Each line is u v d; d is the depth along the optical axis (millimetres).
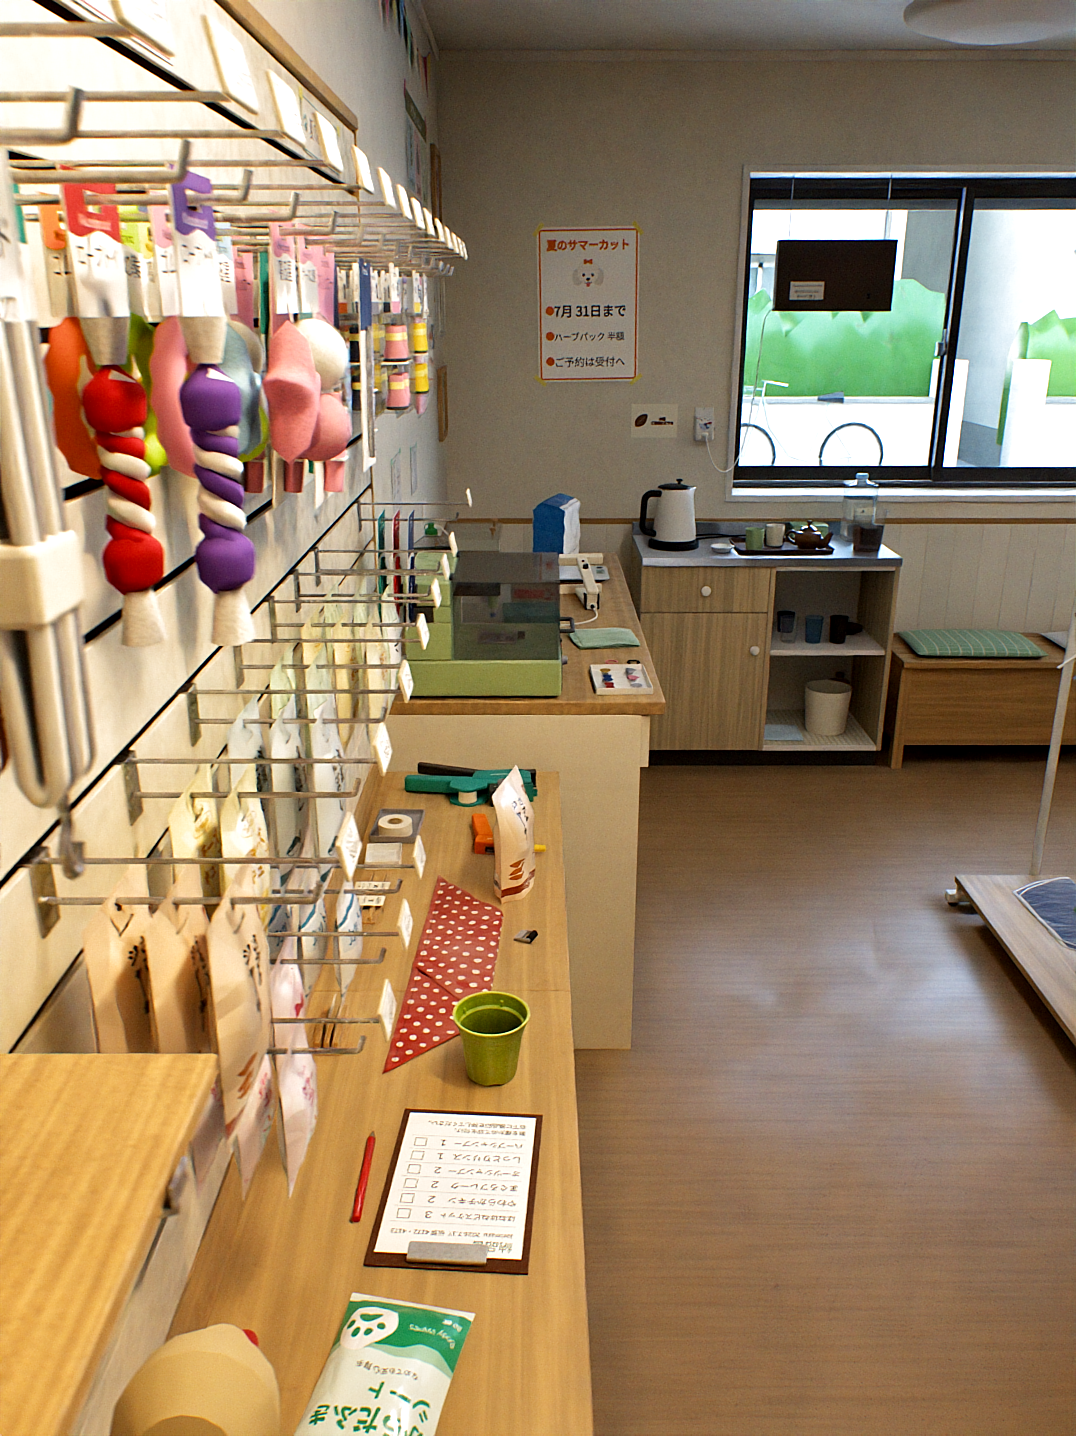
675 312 4072
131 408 562
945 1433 1736
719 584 3977
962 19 2980
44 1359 371
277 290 760
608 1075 2545
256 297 1263
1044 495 4281
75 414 645
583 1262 1136
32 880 698
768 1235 2106
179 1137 470
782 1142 2341
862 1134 2363
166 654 954
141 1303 893
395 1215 1190
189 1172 1017
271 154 1335
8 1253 412
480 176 3923
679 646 4053
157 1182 446
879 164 3912
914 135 3882
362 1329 1014
